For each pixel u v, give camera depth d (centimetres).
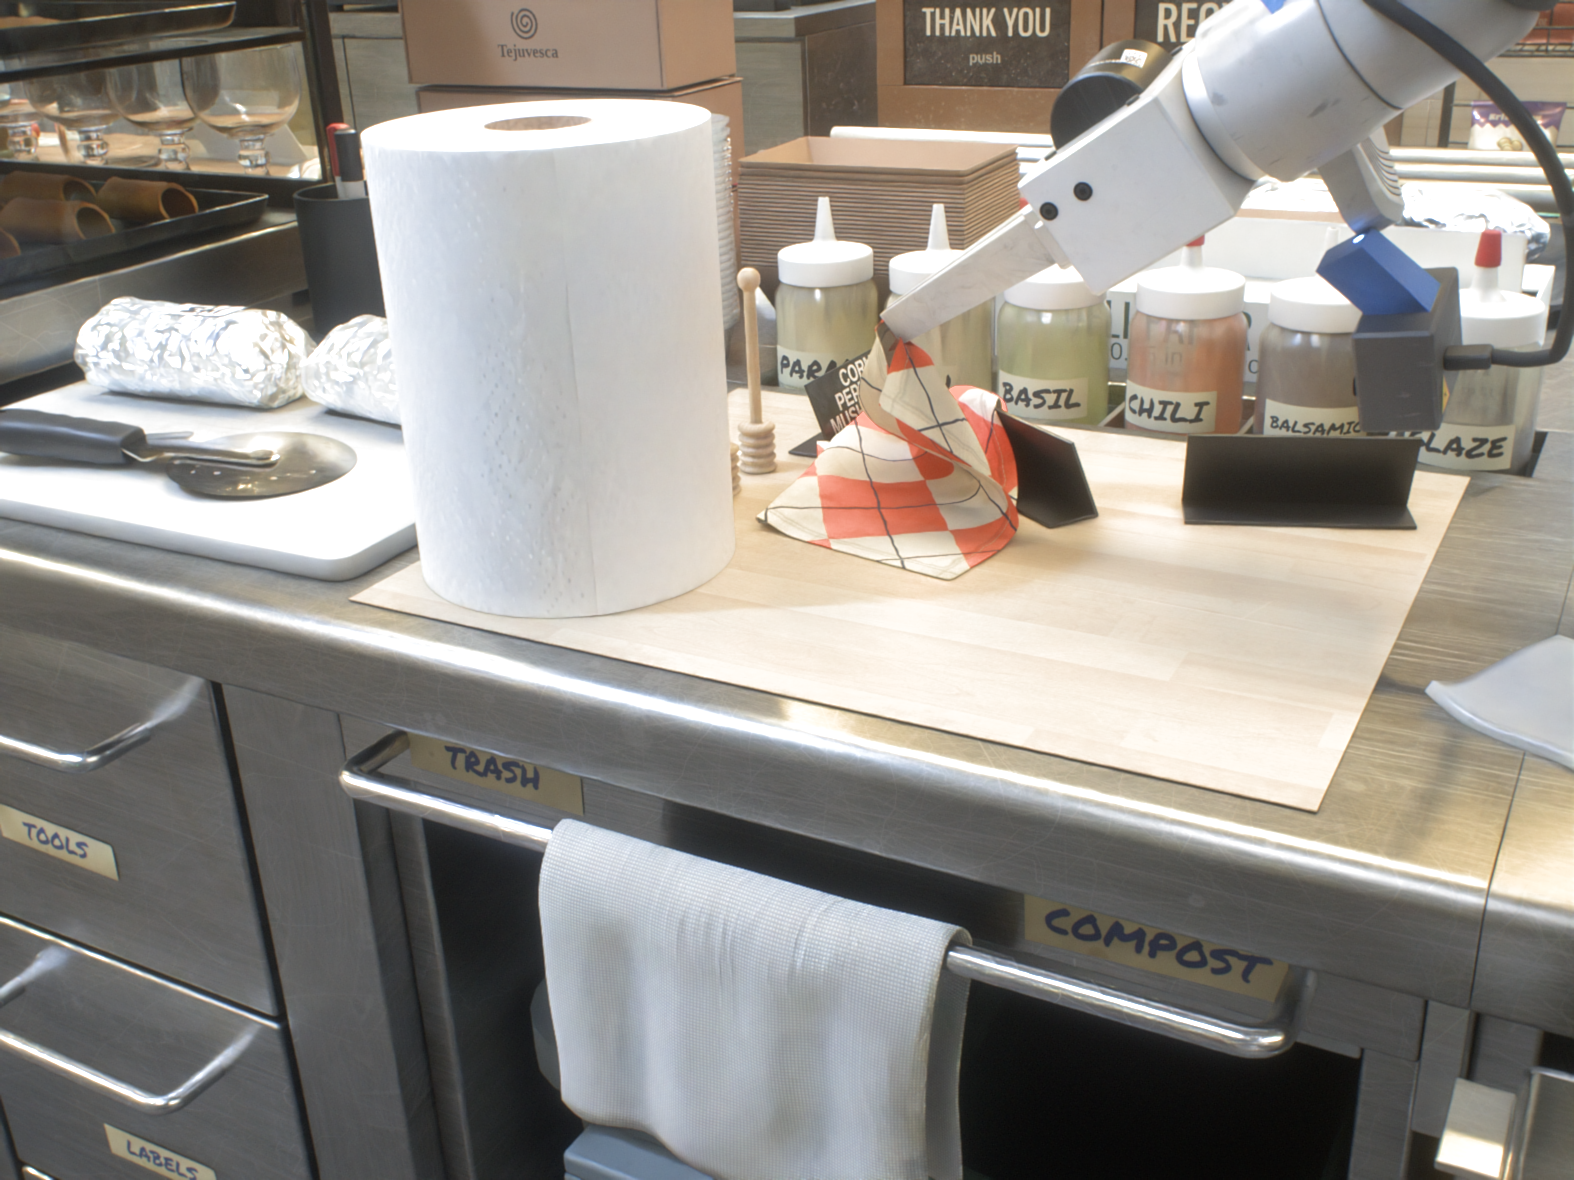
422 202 65.9
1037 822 57.5
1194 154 64.4
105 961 97.9
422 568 76.5
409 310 68.8
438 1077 89.7
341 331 95.7
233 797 85.6
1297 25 61.2
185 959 93.4
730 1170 67.8
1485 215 122.5
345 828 81.9
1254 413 97.9
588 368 67.8
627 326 67.8
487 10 121.2
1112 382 101.7
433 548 73.7
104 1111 104.8
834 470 84.6
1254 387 99.6
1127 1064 113.2
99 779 90.8
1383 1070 60.4
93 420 90.6
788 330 103.5
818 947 61.4
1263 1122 117.8
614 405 68.8
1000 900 63.4
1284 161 64.3
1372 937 52.8
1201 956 59.8
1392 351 66.2
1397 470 78.2
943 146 117.4
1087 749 59.5
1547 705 60.5
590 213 65.4
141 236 119.1
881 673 65.8
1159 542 77.2
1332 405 88.4
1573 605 69.4
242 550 79.2
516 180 64.4
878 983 60.5
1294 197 128.3
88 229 121.1
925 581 74.1
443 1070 89.3
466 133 68.6
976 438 80.8
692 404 71.5
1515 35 59.2
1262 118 63.0
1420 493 81.7
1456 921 51.2
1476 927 50.9
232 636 75.8
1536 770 57.2
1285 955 54.6
